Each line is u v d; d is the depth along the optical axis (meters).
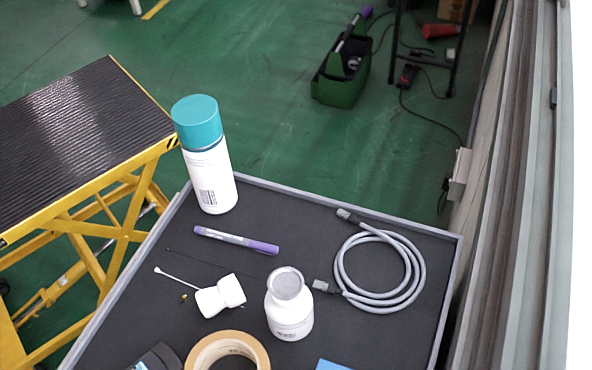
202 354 0.567
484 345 0.527
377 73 2.275
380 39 2.469
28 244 1.508
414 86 2.202
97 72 1.306
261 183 0.797
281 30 2.559
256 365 0.602
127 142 1.109
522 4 1.064
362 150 1.941
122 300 0.669
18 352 1.300
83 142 1.117
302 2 2.756
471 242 0.776
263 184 0.797
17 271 1.608
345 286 0.674
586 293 0.584
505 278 0.574
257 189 0.799
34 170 1.061
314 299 0.663
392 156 1.913
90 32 2.658
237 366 0.602
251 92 2.213
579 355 0.530
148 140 1.110
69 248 1.670
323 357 0.606
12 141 1.132
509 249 0.602
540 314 0.501
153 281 0.689
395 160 1.898
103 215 1.767
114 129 1.142
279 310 0.574
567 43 0.865
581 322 0.557
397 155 1.916
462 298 0.630
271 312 0.579
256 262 0.706
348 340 0.621
